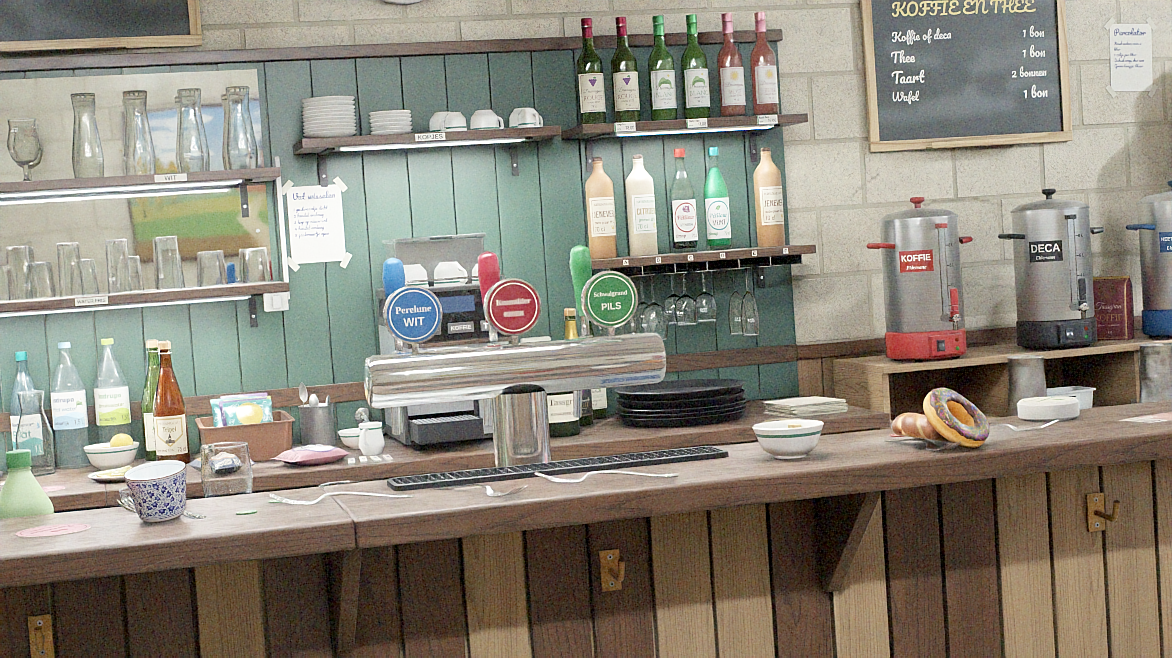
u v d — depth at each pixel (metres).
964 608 2.740
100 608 2.401
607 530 2.586
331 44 4.882
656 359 2.825
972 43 5.377
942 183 5.376
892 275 4.993
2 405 4.684
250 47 4.824
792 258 5.048
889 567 2.707
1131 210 5.550
